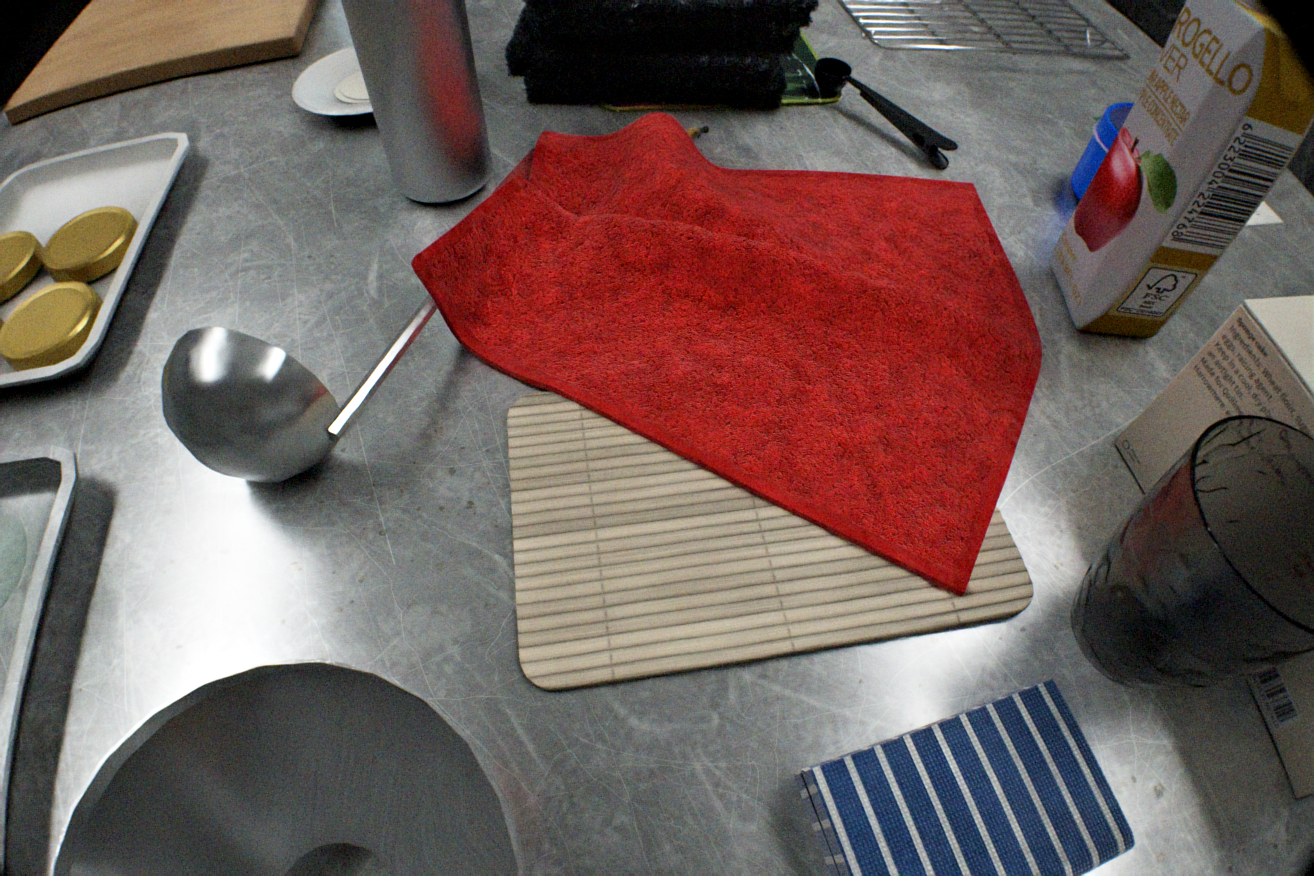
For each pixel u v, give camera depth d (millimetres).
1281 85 230
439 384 344
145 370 346
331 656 266
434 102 362
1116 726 256
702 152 462
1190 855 228
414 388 342
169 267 392
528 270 374
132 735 178
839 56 551
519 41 466
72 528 293
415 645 270
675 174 382
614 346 355
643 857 231
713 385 336
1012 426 332
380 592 282
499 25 570
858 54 555
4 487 298
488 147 419
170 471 312
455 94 366
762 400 332
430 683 262
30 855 214
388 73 344
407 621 276
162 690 255
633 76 469
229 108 496
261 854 199
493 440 326
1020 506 312
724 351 352
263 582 283
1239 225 294
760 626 273
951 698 263
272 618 274
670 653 266
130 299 377
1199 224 297
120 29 555
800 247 378
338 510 303
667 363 345
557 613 274
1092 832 215
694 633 271
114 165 447
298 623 273
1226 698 262
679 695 262
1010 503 313
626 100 491
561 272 374
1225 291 406
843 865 213
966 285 389
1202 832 232
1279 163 261
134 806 179
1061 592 289
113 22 568
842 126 487
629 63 462
